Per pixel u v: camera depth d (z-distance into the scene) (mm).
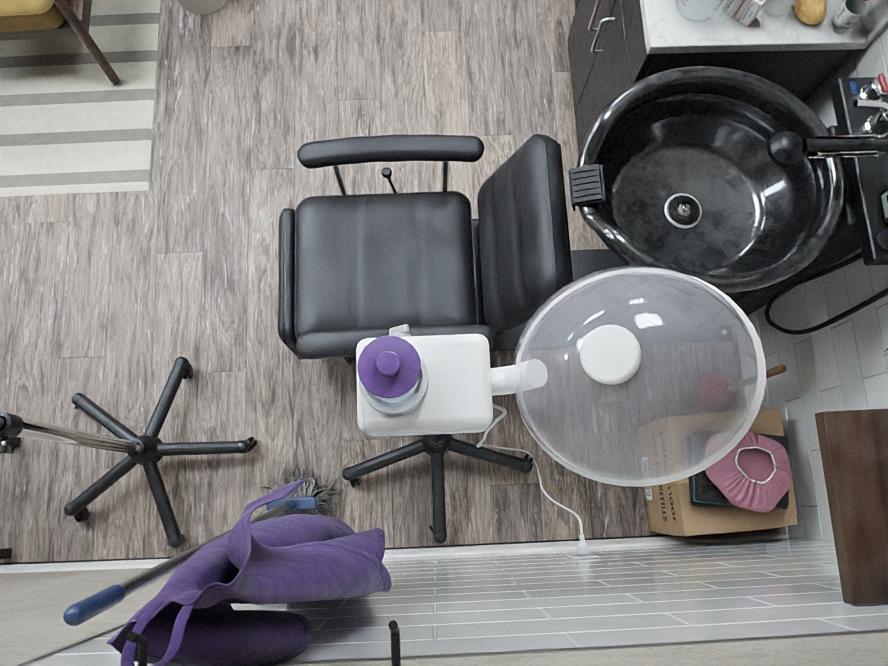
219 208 2445
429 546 2202
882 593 889
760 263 1568
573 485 2243
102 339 2336
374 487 2236
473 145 1839
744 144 1649
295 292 1955
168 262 2399
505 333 2341
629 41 1769
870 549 901
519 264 1712
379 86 2558
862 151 1367
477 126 2525
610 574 1383
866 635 719
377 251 1953
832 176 1476
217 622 628
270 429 2275
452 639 812
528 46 2601
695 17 1600
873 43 1594
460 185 2473
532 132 2522
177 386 2215
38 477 2233
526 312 1702
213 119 2522
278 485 2223
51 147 2487
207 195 2456
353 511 2219
